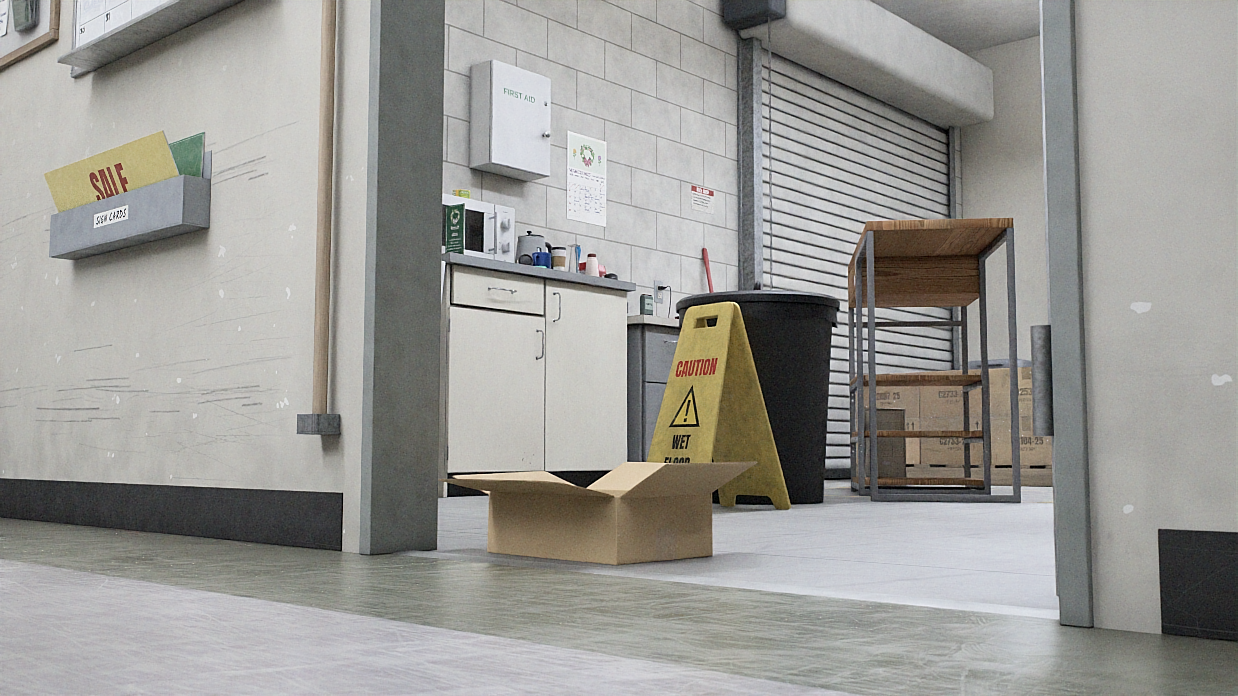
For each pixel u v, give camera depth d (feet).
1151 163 3.800
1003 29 27.726
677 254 20.553
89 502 8.695
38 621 3.894
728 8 21.647
